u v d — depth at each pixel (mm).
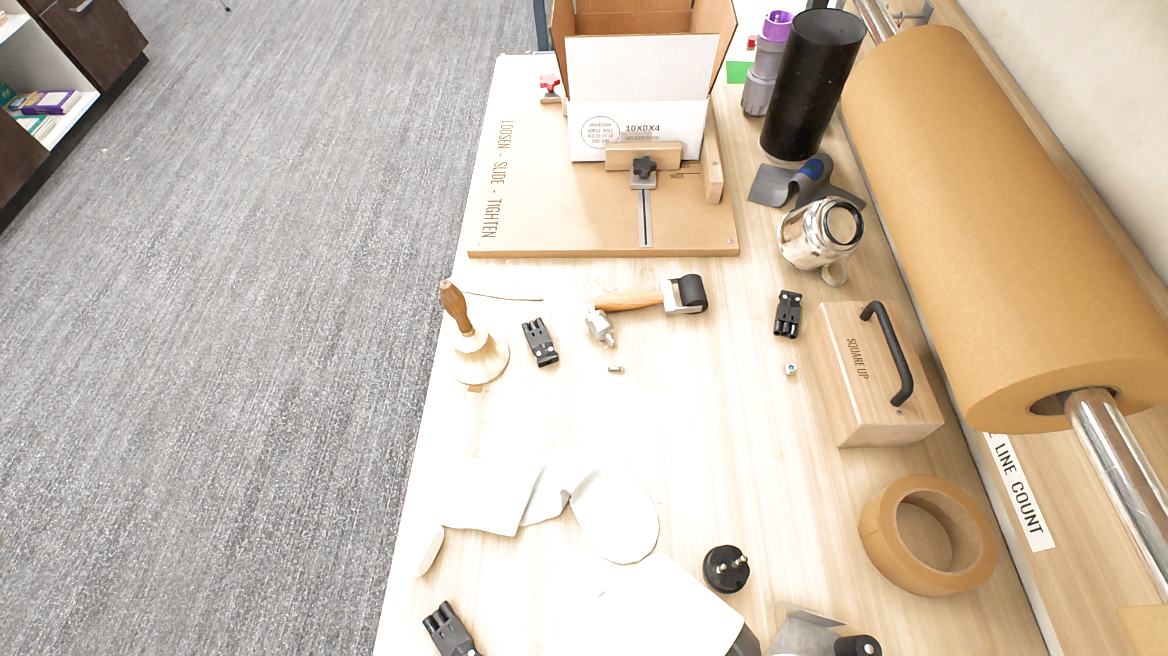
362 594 1315
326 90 2532
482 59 2634
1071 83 466
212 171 2231
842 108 462
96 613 1313
